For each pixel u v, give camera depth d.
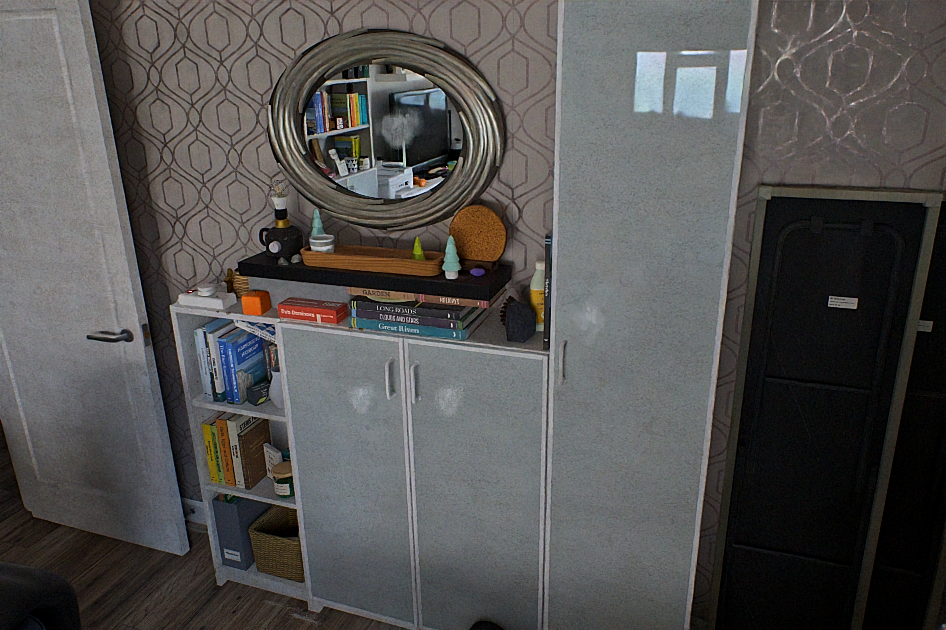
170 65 2.223
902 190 1.621
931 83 1.562
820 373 1.769
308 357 2.026
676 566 1.833
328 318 1.984
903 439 1.771
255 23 2.075
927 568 1.812
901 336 1.686
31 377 2.628
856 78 1.607
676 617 1.884
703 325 1.604
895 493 1.810
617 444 1.777
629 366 1.698
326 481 2.160
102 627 2.350
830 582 1.891
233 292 2.280
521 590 2.036
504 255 2.044
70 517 2.827
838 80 1.620
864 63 1.592
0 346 2.630
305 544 2.278
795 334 1.767
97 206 2.240
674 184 1.525
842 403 1.769
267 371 2.319
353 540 2.202
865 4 1.556
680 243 1.562
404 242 2.142
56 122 2.187
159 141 2.334
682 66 1.445
